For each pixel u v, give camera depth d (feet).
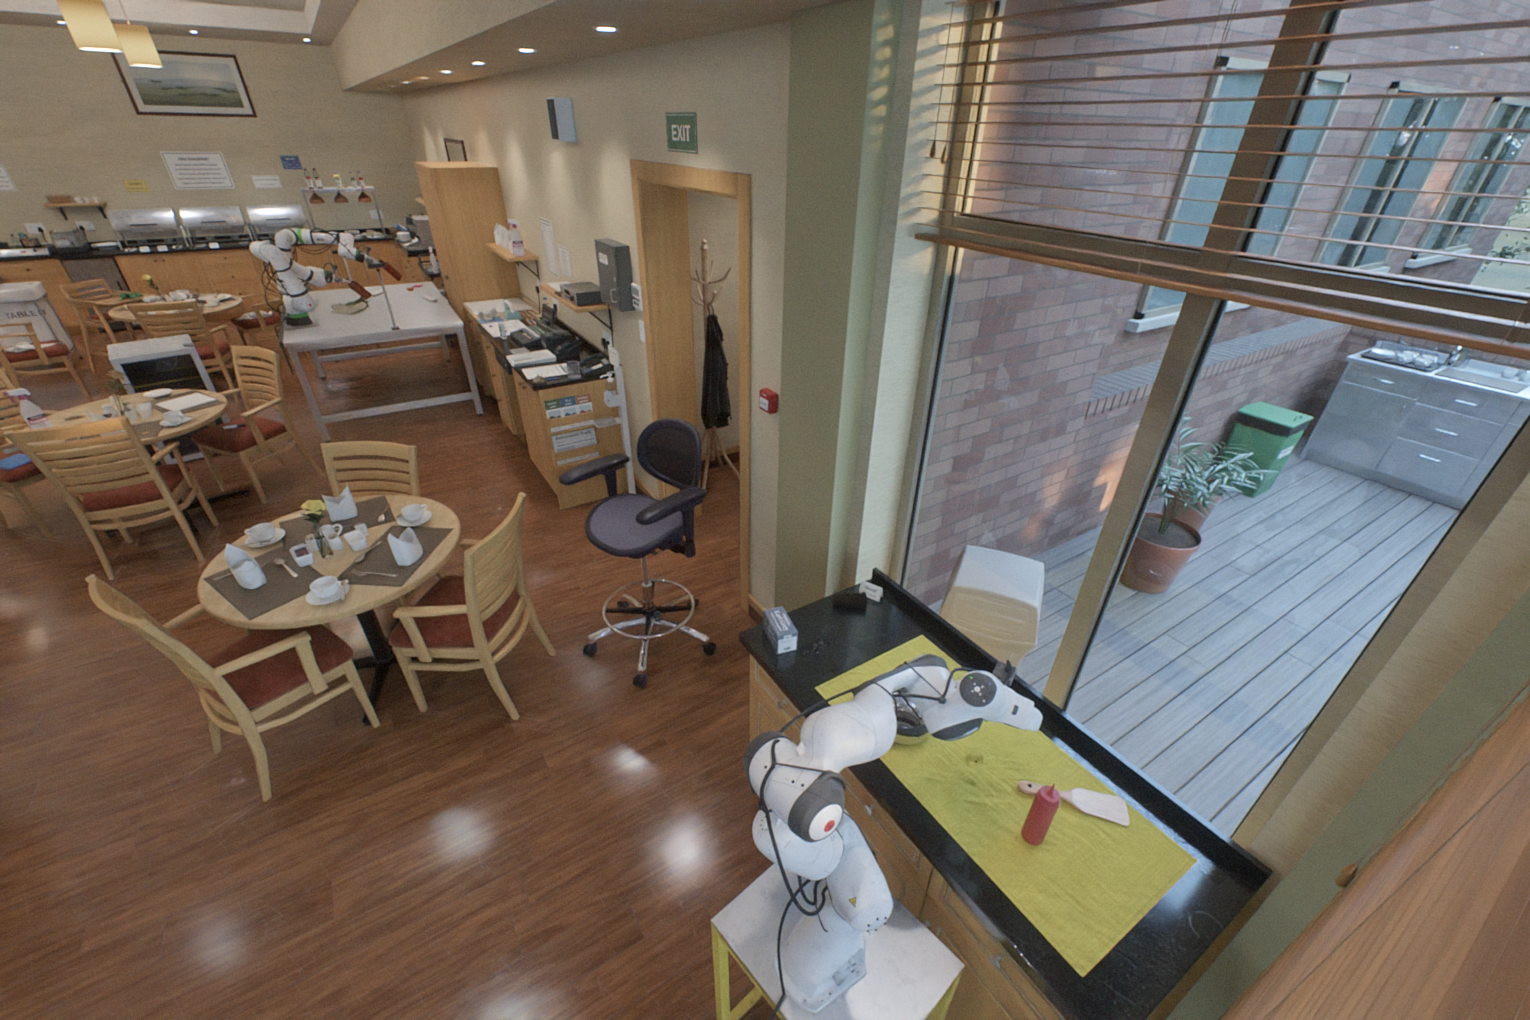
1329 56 14.150
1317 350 17.173
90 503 11.785
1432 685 3.702
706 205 13.483
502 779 8.731
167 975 6.667
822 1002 4.502
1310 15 3.783
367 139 29.206
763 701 7.268
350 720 9.530
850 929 4.412
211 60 25.504
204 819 8.147
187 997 6.505
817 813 3.346
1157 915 4.607
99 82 24.245
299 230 18.110
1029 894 4.712
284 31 22.712
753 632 7.092
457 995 6.569
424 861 7.746
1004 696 4.165
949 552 11.656
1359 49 14.692
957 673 6.617
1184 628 11.710
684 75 8.618
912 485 7.967
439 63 12.850
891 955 4.794
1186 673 10.730
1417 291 3.729
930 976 4.680
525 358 14.454
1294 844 4.620
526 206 16.852
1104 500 14.230
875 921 3.918
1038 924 4.535
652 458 10.203
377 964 6.794
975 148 6.036
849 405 7.269
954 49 5.634
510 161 16.946
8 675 10.145
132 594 11.908
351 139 28.907
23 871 7.545
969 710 4.074
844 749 3.584
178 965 6.747
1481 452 14.967
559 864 7.749
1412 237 22.156
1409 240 22.131
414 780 8.689
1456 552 3.900
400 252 29.135
